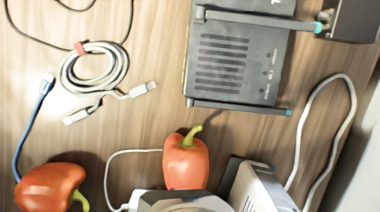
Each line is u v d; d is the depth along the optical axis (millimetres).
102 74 318
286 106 344
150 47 319
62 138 352
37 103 330
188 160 285
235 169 361
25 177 306
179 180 293
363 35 282
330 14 285
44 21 309
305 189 382
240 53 290
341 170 384
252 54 290
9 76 327
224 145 359
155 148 359
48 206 299
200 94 303
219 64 293
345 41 299
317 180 374
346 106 346
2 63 322
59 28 311
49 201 300
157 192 121
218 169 370
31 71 326
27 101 337
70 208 385
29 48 317
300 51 324
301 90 338
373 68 331
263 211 250
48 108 340
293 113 347
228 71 295
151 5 305
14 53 319
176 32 315
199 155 288
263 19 263
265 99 306
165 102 340
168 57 323
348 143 380
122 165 366
